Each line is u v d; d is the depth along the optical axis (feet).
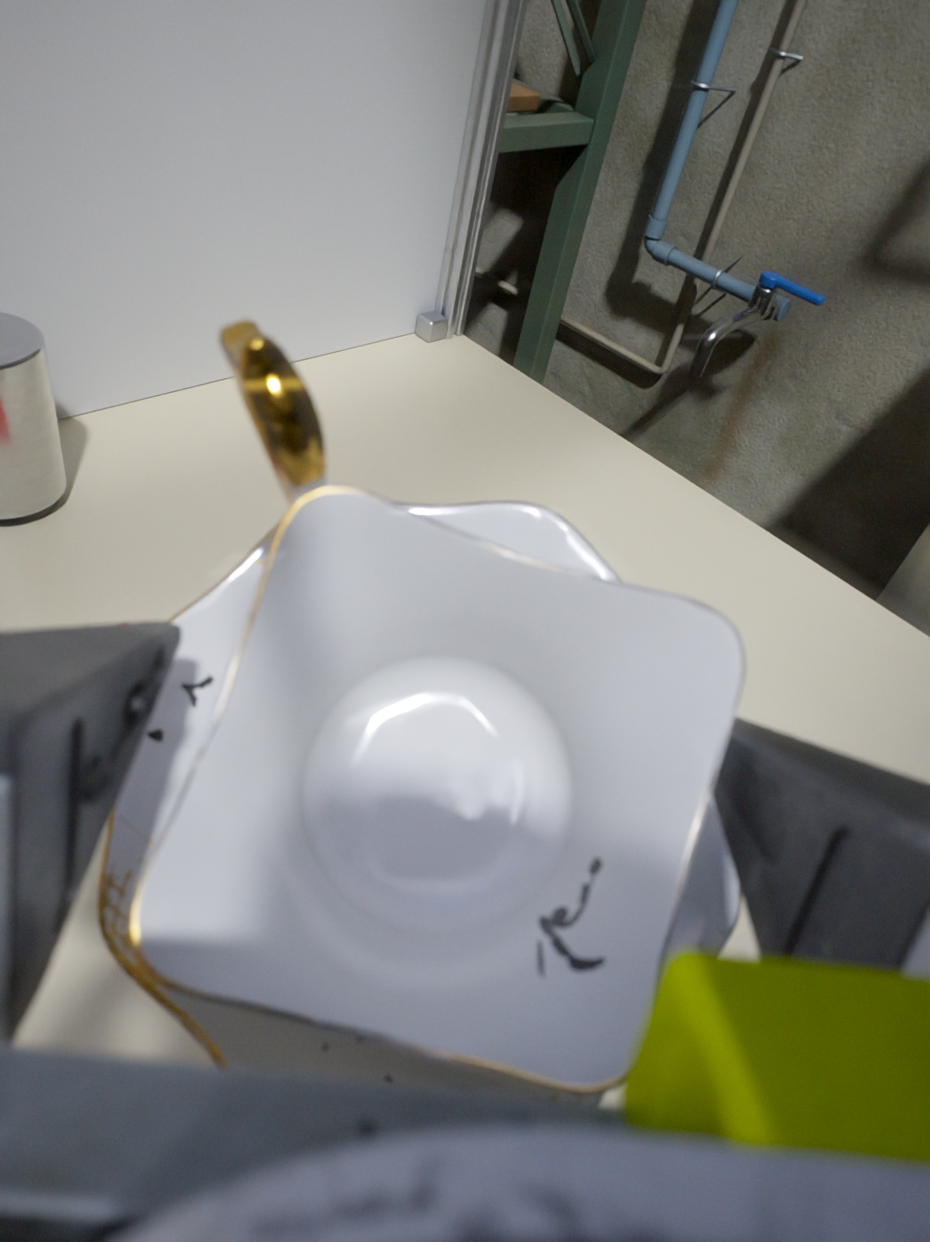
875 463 3.540
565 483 1.900
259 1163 0.166
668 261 3.637
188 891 0.351
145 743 0.502
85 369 1.704
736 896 0.511
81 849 0.295
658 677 0.407
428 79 1.855
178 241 1.679
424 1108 0.184
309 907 0.393
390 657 0.454
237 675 0.374
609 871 0.403
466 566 0.408
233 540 1.560
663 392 4.094
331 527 0.390
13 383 1.310
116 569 1.452
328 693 0.436
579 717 0.442
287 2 1.547
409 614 0.428
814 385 3.584
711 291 3.728
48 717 0.238
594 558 0.556
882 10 2.905
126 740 0.338
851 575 3.810
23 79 1.335
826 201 3.268
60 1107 0.168
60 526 1.504
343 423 1.915
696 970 0.178
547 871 0.450
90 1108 0.169
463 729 0.477
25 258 1.498
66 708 0.253
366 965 0.379
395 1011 0.358
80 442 1.690
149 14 1.403
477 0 1.821
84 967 0.976
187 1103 0.174
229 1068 0.184
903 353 3.298
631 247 3.904
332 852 0.450
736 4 3.088
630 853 0.398
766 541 1.877
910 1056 0.165
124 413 1.790
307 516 0.383
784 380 3.664
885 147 3.063
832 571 3.865
